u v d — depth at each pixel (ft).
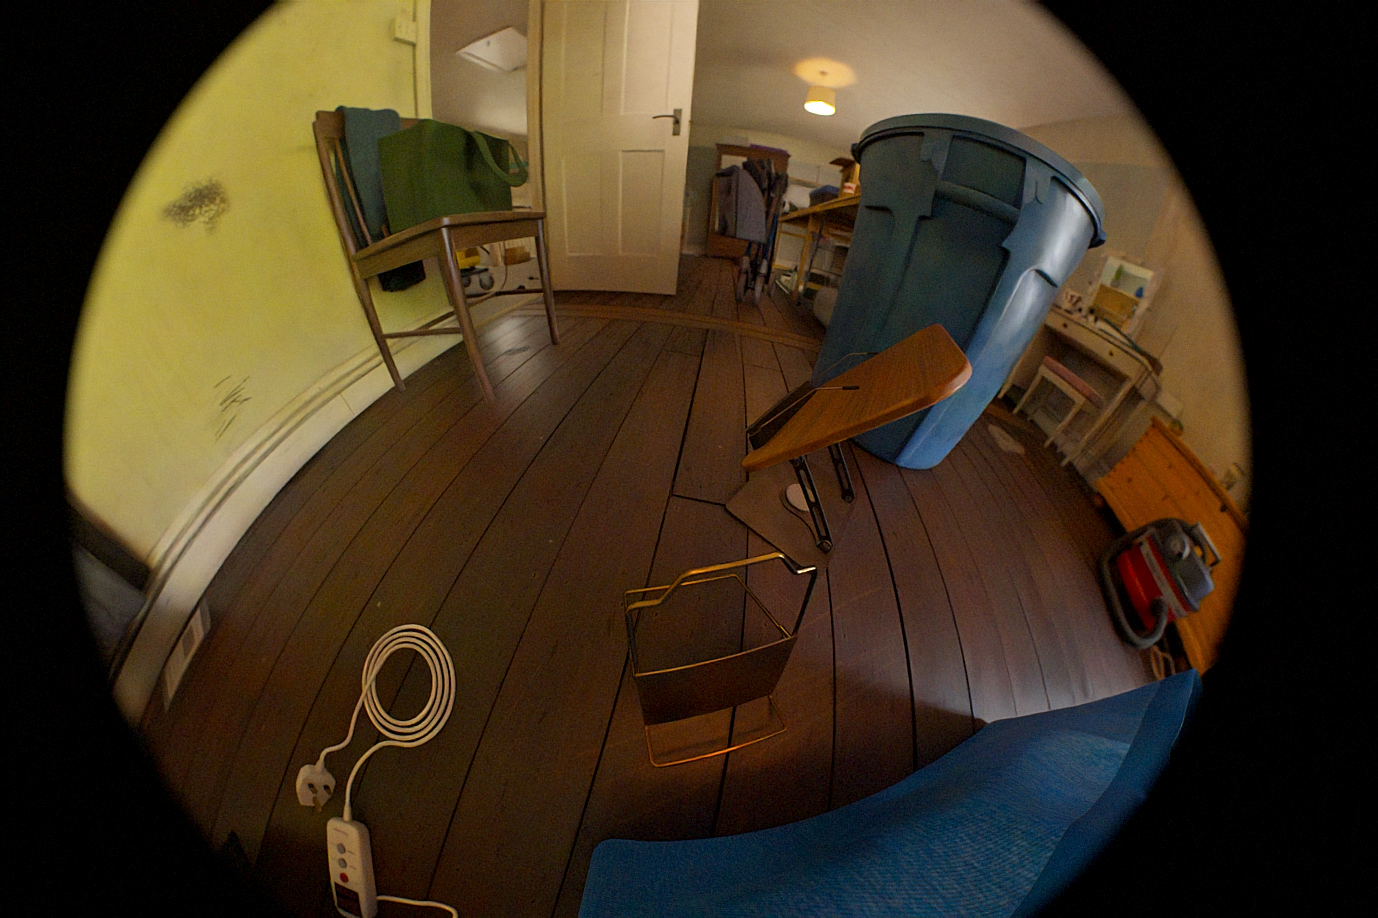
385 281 1.829
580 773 0.621
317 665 0.600
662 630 1.049
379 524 1.236
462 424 1.940
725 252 13.161
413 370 2.594
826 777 0.575
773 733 0.682
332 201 0.870
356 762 0.393
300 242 0.897
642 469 1.702
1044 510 1.475
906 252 1.059
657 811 0.536
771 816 0.496
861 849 0.182
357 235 1.310
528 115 2.706
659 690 0.678
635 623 1.065
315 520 1.142
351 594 0.909
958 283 0.914
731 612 1.108
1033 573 1.027
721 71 4.496
